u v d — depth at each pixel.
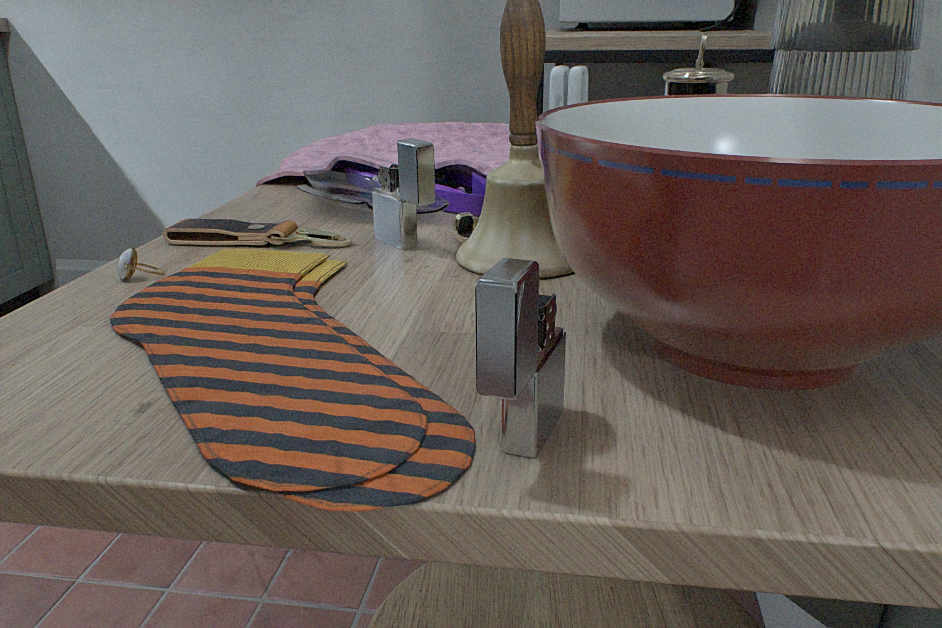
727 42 1.149
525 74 0.424
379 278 0.443
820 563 0.222
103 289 0.432
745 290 0.248
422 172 0.461
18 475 0.258
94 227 2.412
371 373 0.315
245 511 0.248
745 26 1.559
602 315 0.384
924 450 0.262
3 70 2.241
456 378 0.319
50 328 0.378
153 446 0.272
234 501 0.247
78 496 0.256
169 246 0.512
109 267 0.471
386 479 0.246
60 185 2.377
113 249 2.430
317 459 0.254
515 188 0.436
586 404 0.296
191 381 0.311
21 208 2.338
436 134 0.770
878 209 0.225
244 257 0.469
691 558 0.228
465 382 0.316
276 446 0.262
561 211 0.299
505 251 0.441
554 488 0.244
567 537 0.232
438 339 0.358
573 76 0.588
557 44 1.187
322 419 0.279
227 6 2.101
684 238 0.250
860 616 0.680
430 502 0.238
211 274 0.439
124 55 2.196
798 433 0.274
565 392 0.306
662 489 0.243
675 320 0.274
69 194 2.384
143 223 2.380
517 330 0.221
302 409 0.286
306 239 0.506
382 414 0.282
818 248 0.233
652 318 0.284
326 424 0.276
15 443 0.275
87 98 2.260
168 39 2.159
